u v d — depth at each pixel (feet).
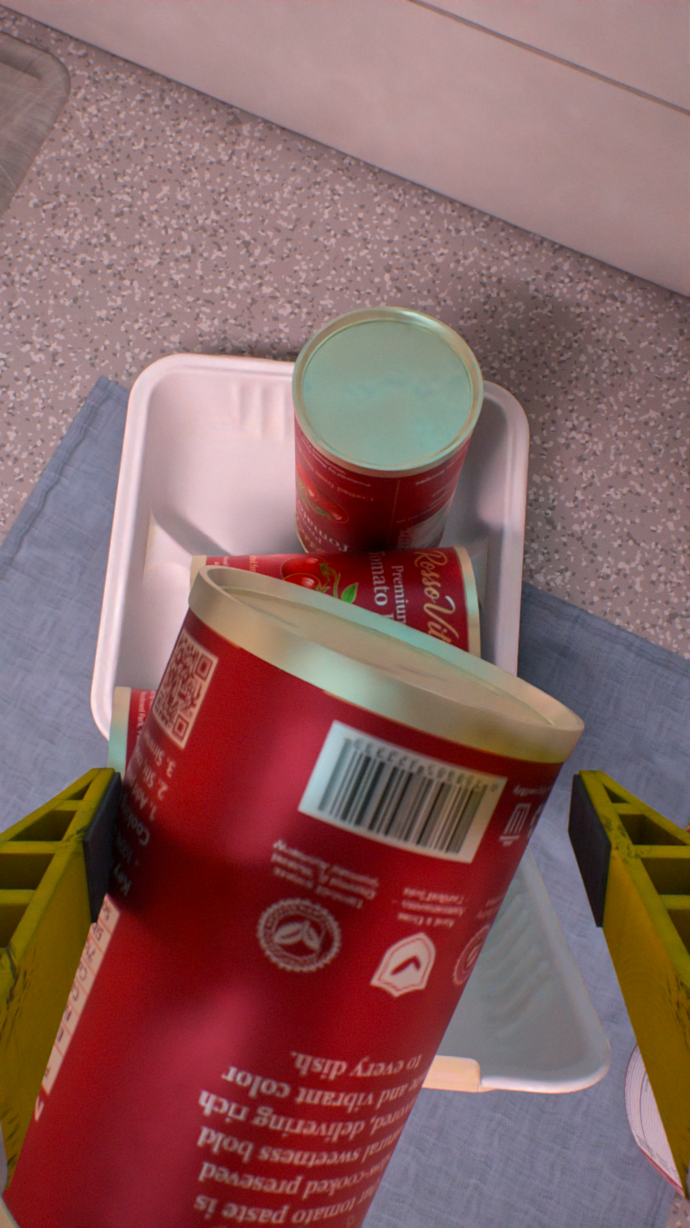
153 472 1.598
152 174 1.778
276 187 1.778
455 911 0.538
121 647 1.513
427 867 0.518
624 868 0.495
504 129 1.560
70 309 1.730
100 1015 0.550
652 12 1.266
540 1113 1.508
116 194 1.770
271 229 1.763
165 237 1.757
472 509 1.660
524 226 1.755
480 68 1.468
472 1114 1.507
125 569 1.524
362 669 0.494
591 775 0.584
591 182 1.585
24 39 1.821
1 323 1.724
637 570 1.663
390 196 1.778
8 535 1.654
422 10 1.417
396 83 1.569
